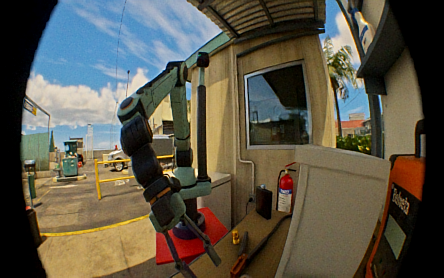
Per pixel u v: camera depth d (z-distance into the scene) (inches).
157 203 5.12
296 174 44.18
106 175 183.90
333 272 3.91
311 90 38.52
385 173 2.19
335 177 4.73
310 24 31.33
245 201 60.11
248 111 58.45
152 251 49.67
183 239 17.94
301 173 6.16
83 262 20.07
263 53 50.48
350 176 4.05
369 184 3.09
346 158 4.18
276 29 41.54
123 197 106.48
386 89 4.96
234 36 53.79
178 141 18.06
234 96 62.27
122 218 70.46
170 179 9.47
